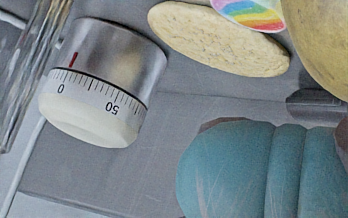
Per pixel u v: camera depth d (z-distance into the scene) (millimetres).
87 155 645
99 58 504
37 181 675
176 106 600
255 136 91
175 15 442
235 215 90
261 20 397
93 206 615
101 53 505
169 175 574
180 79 572
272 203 89
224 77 533
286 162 89
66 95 500
